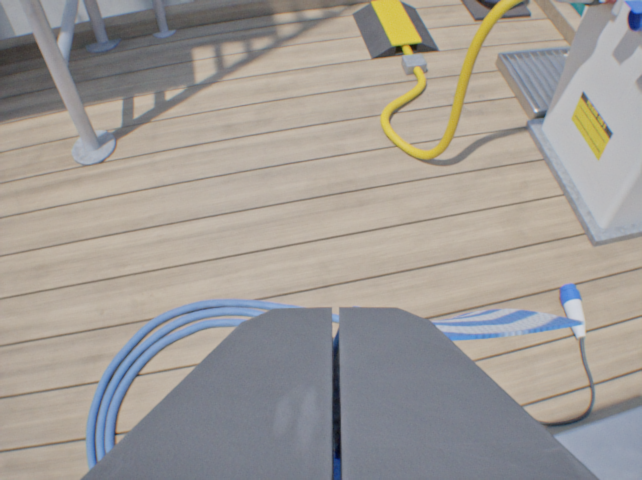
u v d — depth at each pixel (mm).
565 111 1479
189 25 1959
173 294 1341
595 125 1352
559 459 60
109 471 58
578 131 1436
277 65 1834
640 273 1374
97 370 1225
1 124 1699
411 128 1664
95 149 1599
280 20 1987
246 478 58
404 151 1610
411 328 88
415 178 1551
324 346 83
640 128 1180
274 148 1615
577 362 1238
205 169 1570
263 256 1404
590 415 1164
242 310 1297
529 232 1448
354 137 1641
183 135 1648
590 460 355
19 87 1799
